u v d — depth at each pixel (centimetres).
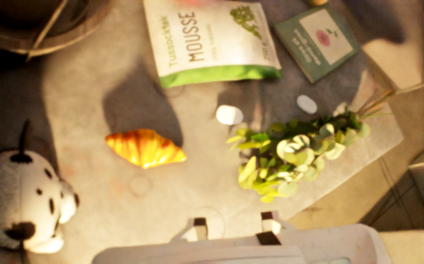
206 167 62.5
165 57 57.7
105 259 21.3
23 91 43.5
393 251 145.0
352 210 176.3
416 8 160.2
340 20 95.5
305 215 156.7
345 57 91.6
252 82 72.3
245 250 12.4
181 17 58.8
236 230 64.0
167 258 11.8
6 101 41.7
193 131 62.0
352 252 22.8
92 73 51.3
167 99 59.6
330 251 23.0
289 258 12.2
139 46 57.4
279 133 74.5
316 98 83.5
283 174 60.5
